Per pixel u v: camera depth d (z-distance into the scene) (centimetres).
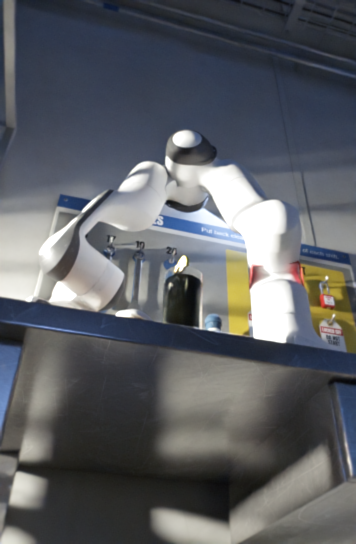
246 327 137.6
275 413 80.2
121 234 146.2
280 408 78.6
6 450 95.1
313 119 220.0
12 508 97.2
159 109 192.9
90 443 91.6
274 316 90.4
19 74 182.5
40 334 62.5
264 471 87.3
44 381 72.5
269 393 74.6
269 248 98.1
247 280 148.5
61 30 208.7
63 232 97.1
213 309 138.4
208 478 106.8
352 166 205.2
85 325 63.5
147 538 100.4
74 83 188.3
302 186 187.1
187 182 120.1
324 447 69.5
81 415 81.8
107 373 70.3
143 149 175.4
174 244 149.4
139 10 238.5
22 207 144.4
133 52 213.5
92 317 64.5
